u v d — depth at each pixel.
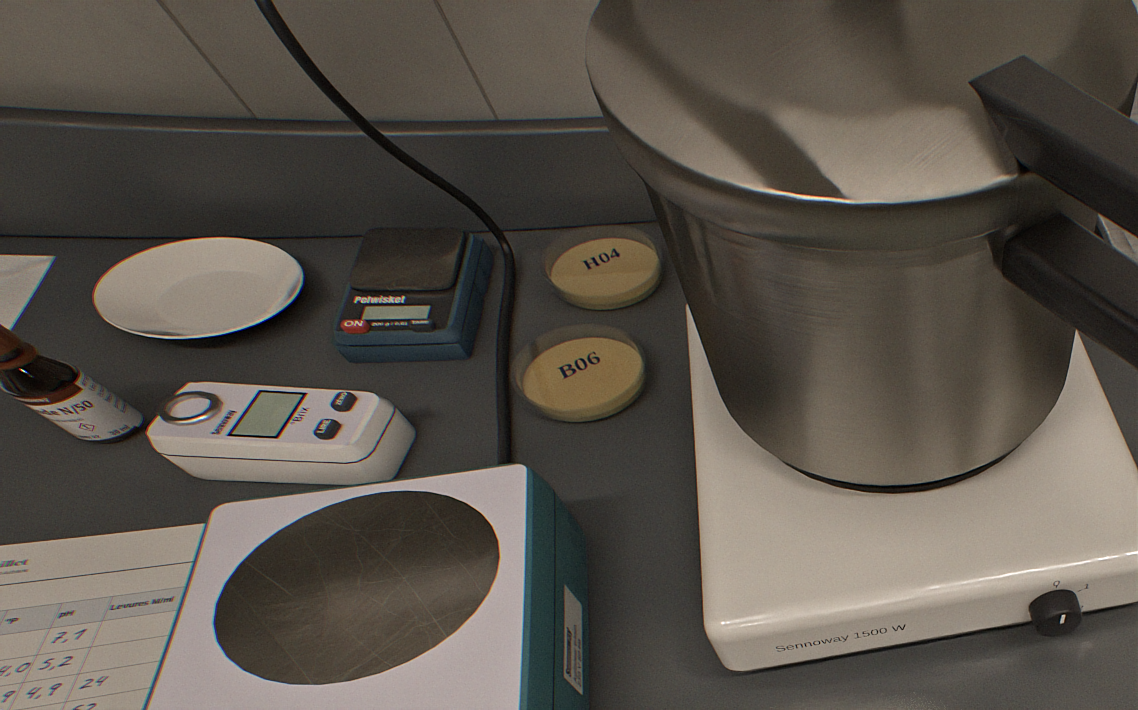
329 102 0.586
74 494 0.503
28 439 0.525
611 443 0.529
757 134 0.273
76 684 0.435
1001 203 0.282
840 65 0.280
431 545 0.397
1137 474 0.432
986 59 0.284
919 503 0.420
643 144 0.287
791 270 0.302
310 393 0.505
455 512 0.408
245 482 0.509
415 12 0.553
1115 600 0.429
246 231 0.628
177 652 0.366
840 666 0.436
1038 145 0.265
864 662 0.437
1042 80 0.276
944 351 0.334
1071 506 0.417
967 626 0.421
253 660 0.363
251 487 0.507
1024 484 0.426
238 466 0.495
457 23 0.559
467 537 0.399
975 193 0.274
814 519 0.414
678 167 0.281
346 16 0.552
